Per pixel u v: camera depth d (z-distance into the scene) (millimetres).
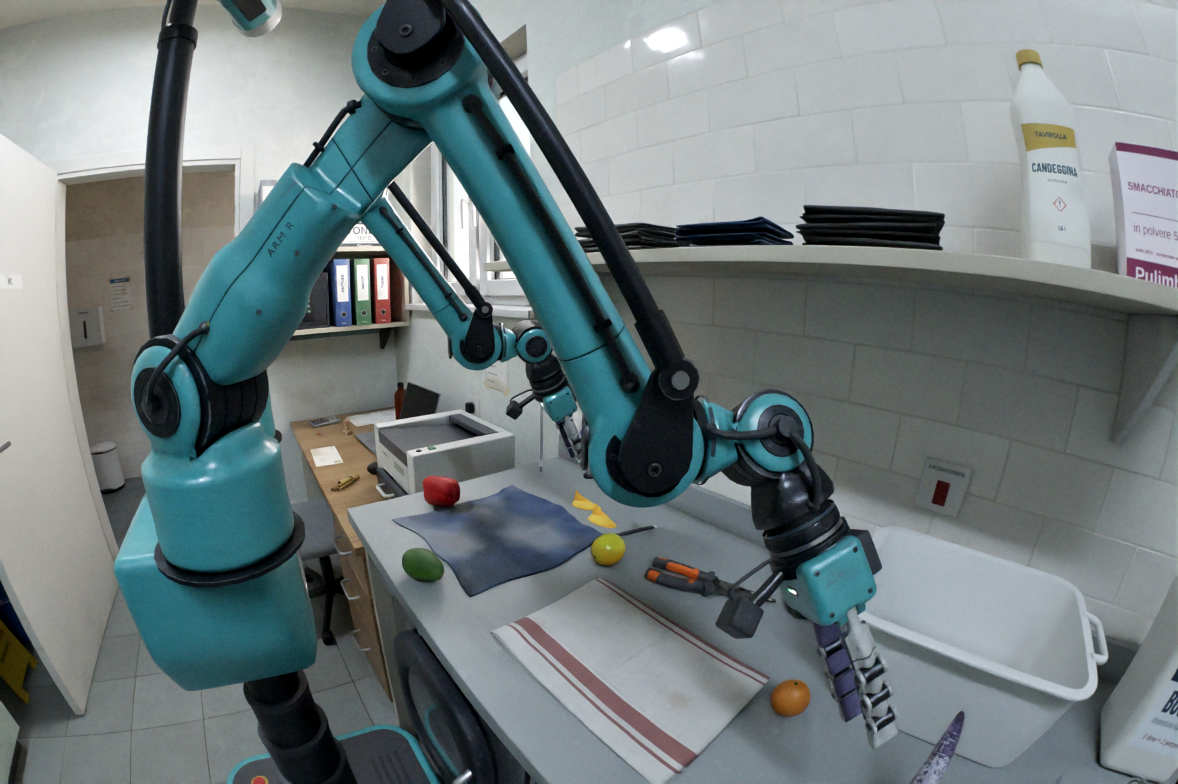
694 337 908
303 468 2321
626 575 746
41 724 815
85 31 1223
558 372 791
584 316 284
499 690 506
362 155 323
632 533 883
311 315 1989
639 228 733
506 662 557
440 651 582
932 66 375
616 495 304
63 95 1275
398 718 1177
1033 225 251
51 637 954
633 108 930
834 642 276
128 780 781
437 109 267
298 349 2235
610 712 452
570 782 364
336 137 323
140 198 2772
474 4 1407
